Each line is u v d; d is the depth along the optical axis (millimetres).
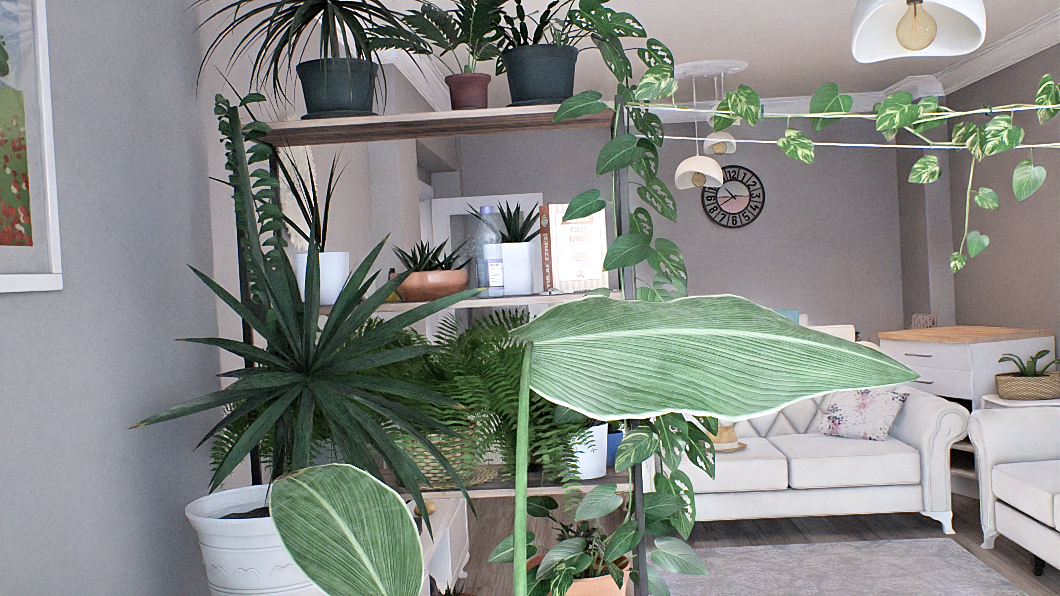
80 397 1814
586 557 2373
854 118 8154
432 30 2467
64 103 1811
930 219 7520
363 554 1296
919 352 6085
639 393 1594
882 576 4464
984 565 4535
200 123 2483
